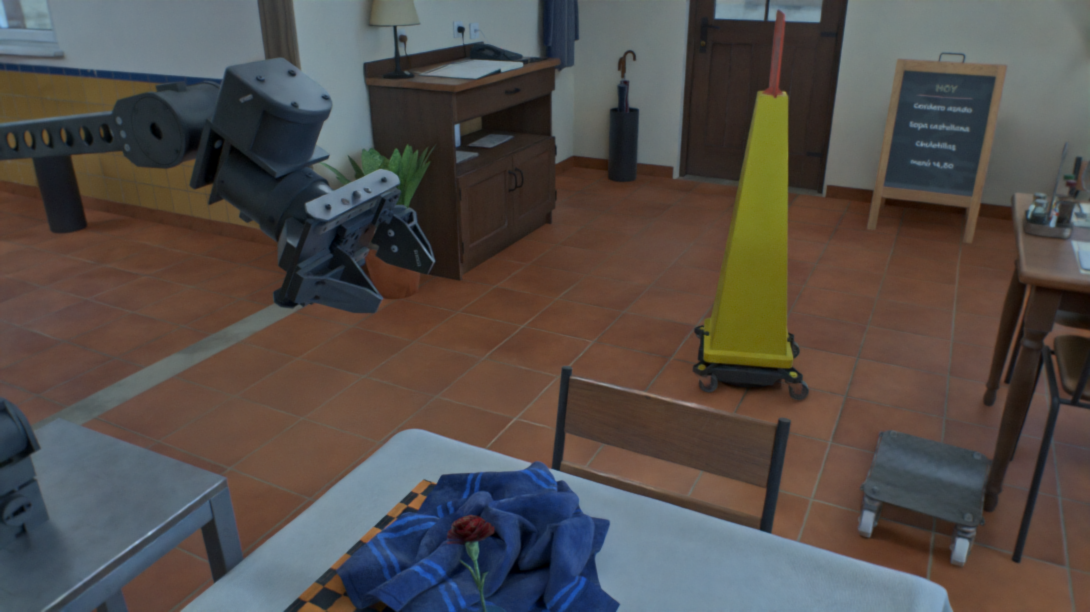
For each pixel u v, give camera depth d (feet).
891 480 7.441
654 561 3.355
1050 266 6.468
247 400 9.375
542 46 16.994
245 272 13.142
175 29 13.521
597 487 3.778
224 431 8.766
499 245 13.891
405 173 11.582
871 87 15.777
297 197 1.983
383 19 11.498
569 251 13.966
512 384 9.696
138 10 13.765
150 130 2.049
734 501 7.608
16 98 16.317
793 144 17.182
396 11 11.480
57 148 2.306
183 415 9.072
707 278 12.786
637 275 12.920
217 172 2.033
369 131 12.461
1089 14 13.721
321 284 1.865
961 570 6.718
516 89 13.025
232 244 14.414
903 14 15.052
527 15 16.188
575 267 13.260
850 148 16.380
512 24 15.727
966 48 14.777
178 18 13.396
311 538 3.482
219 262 13.577
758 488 7.789
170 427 8.841
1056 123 14.546
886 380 9.724
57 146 2.303
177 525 3.654
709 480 7.914
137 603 6.425
